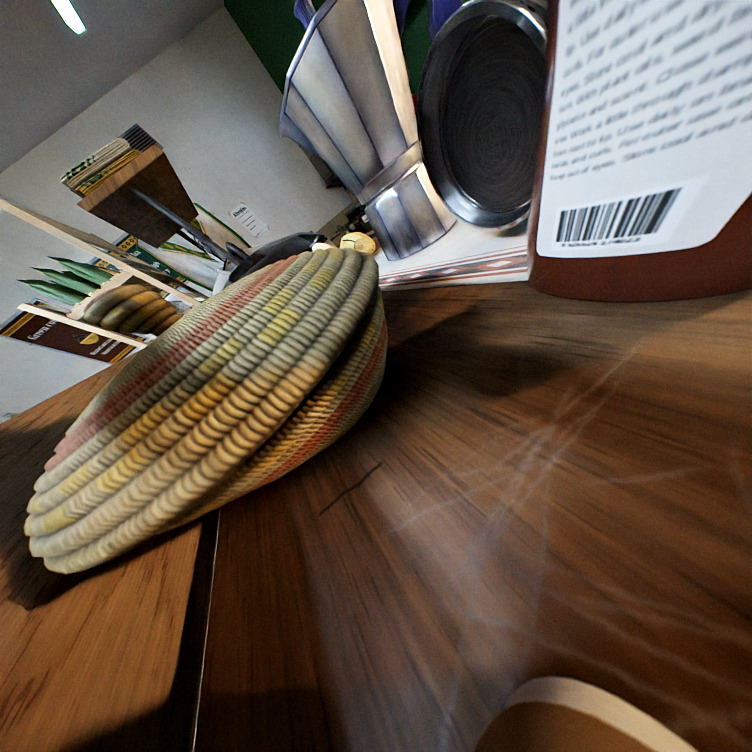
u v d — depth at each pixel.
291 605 0.072
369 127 0.156
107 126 1.379
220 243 1.041
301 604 0.071
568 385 0.070
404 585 0.059
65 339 1.772
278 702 0.058
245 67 1.533
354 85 0.138
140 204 0.593
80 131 1.341
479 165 0.121
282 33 1.328
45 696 0.069
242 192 1.863
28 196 1.364
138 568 0.107
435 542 0.062
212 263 1.067
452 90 0.098
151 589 0.103
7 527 0.096
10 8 0.866
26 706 0.067
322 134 0.166
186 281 1.972
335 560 0.074
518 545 0.053
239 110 1.620
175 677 0.086
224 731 0.060
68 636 0.081
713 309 0.062
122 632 0.088
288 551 0.086
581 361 0.072
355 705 0.050
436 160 0.134
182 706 0.081
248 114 1.653
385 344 0.095
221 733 0.060
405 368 0.121
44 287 0.823
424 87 0.099
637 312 0.072
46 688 0.070
